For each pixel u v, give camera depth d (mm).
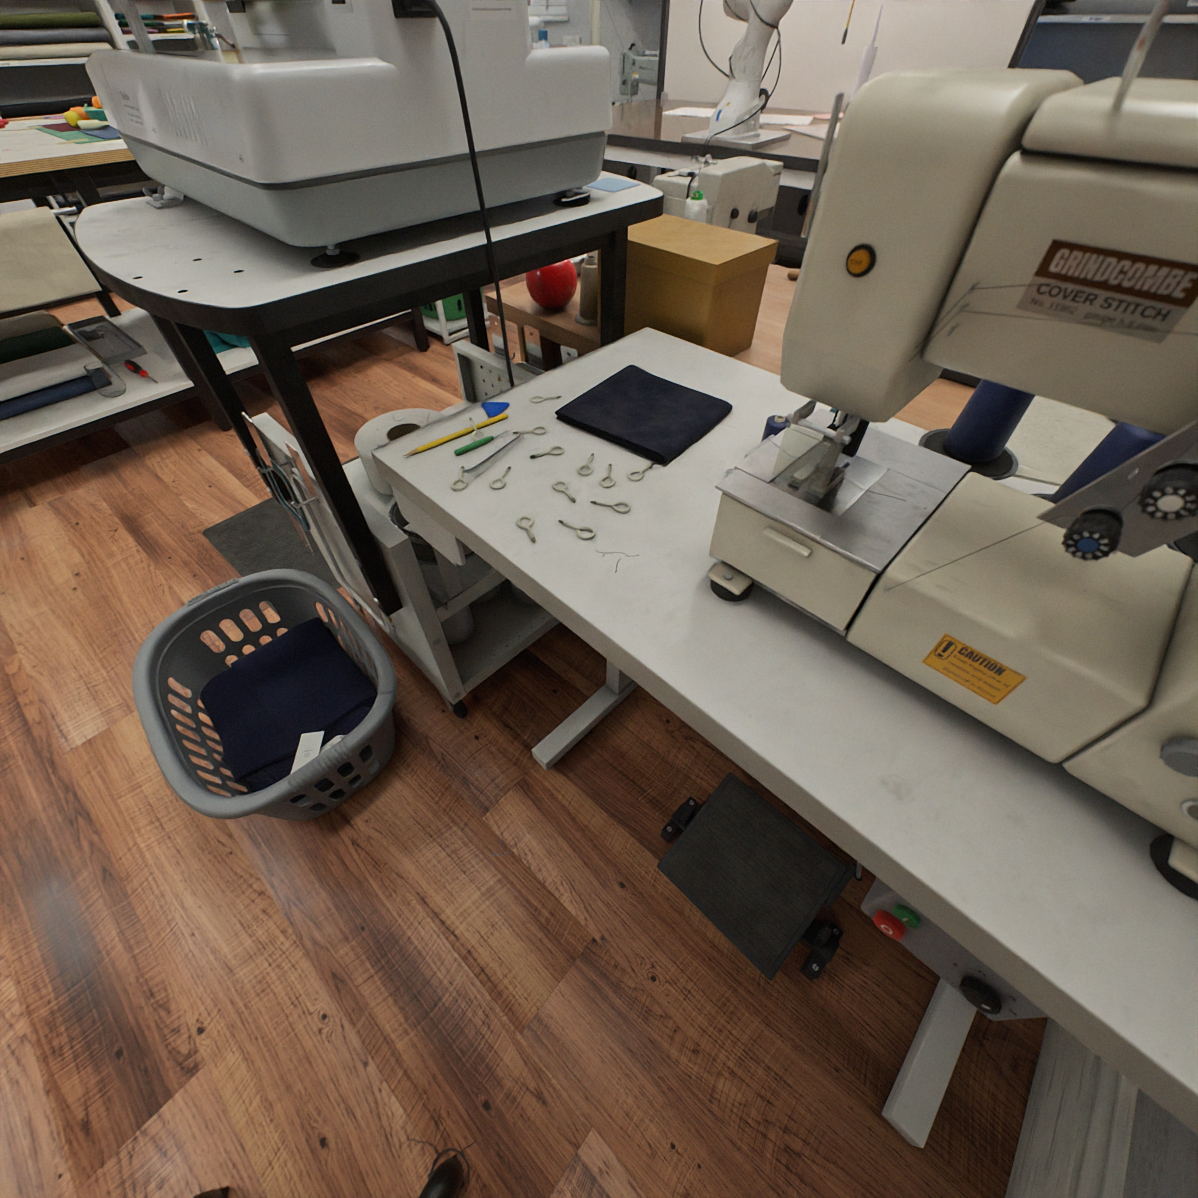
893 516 452
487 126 617
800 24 2328
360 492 1241
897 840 383
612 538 605
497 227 707
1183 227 245
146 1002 937
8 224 1500
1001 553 421
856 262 338
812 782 412
